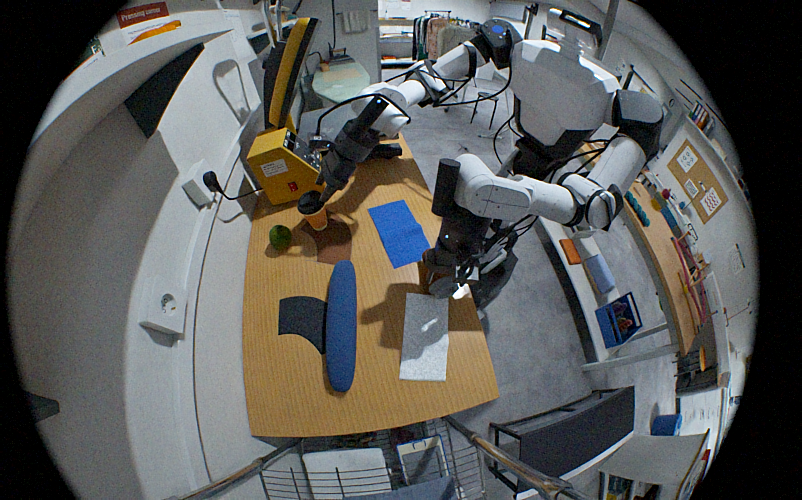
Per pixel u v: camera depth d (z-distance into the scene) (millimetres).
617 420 593
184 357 281
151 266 253
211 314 420
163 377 231
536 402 1056
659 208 599
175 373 252
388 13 2506
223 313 469
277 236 567
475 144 2111
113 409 105
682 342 312
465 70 400
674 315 382
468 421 1059
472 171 288
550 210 302
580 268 1235
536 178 554
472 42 325
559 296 1341
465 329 513
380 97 322
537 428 726
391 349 501
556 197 288
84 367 80
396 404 448
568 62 187
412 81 425
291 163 552
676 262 469
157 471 124
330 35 1245
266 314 545
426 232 632
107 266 152
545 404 1041
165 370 241
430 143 2099
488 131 2273
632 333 858
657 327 713
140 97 124
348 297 500
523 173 585
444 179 305
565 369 1118
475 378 462
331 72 1221
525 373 1145
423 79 425
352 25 1137
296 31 287
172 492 123
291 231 654
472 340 500
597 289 1115
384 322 529
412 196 694
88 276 113
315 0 825
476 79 3496
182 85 247
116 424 99
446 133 2204
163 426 187
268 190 617
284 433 417
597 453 542
